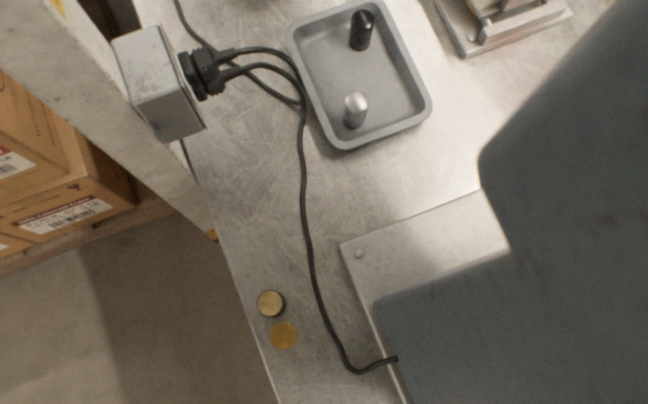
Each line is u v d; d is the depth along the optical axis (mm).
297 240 702
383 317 598
